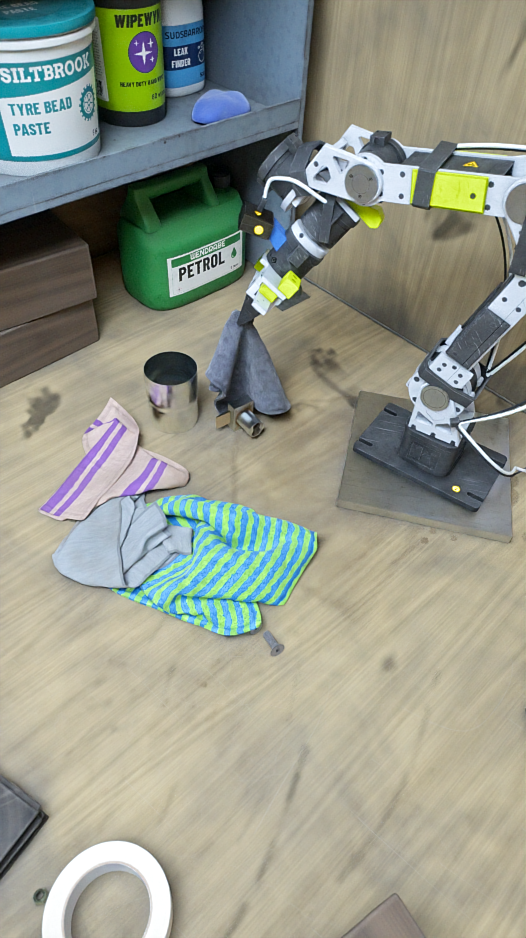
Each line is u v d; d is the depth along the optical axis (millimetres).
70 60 827
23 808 630
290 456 1007
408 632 813
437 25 931
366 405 1070
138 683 751
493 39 885
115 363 1135
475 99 943
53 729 711
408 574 871
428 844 655
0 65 791
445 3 908
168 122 1060
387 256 1209
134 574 815
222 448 1010
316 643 796
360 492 942
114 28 933
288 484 968
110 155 887
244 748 708
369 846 651
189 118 1076
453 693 763
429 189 696
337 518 929
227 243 1238
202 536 824
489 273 1067
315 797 679
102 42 951
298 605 831
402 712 744
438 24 929
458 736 729
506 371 1139
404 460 975
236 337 926
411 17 953
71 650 774
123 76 981
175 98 1134
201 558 796
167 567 829
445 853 650
